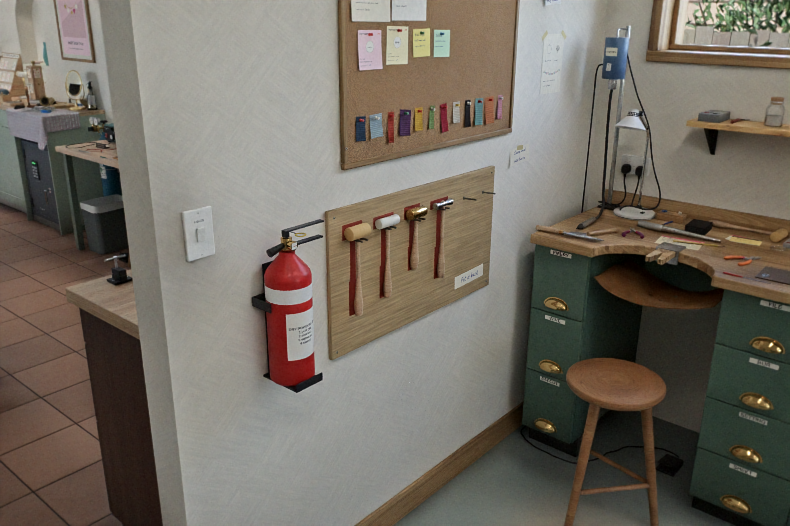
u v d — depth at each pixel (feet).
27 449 9.621
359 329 6.976
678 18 9.247
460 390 8.804
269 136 5.672
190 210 5.245
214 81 5.178
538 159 8.989
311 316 5.911
